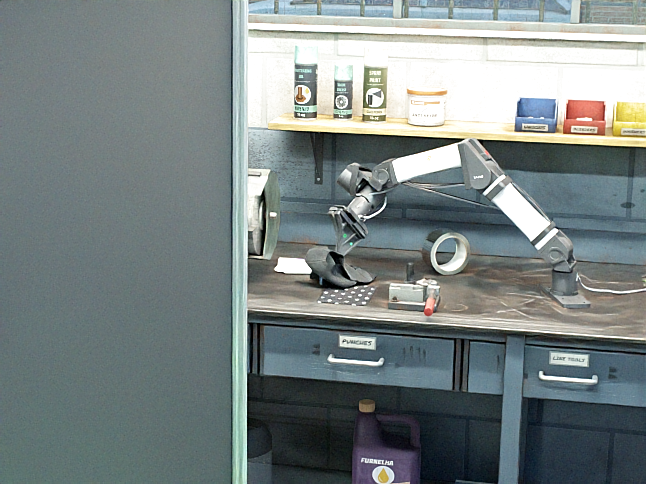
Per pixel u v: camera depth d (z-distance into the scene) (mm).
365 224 3636
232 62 1969
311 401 3818
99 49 1441
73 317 1418
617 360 2929
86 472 1486
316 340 3065
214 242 1938
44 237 1328
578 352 2943
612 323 2985
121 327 1568
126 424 1609
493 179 3165
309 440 3849
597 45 3422
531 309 3085
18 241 1268
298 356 3083
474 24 3518
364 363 3010
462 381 3038
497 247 3575
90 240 1452
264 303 3098
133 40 1545
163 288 1716
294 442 3860
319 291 3207
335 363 3026
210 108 1873
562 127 3442
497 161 3546
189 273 1825
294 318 3061
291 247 3642
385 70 3435
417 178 3602
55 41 1323
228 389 2071
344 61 3569
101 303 1498
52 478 1390
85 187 1427
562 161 3510
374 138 3601
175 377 1793
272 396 3840
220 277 1982
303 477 3767
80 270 1429
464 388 3041
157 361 1711
